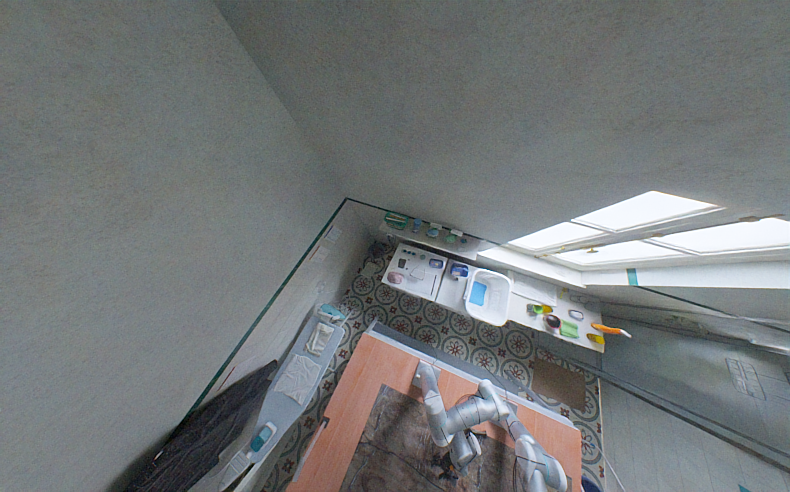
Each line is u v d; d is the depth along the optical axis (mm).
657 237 740
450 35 316
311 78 490
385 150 669
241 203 629
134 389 551
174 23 360
